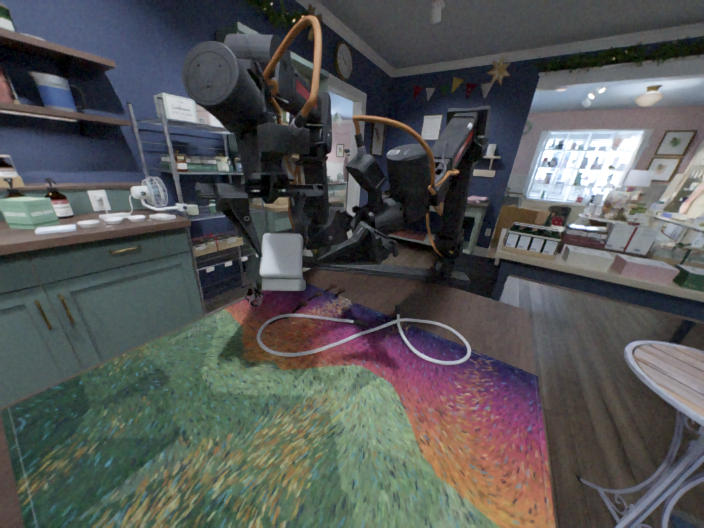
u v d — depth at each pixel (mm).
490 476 277
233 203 275
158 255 1315
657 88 3691
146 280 1305
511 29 2536
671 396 610
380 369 413
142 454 275
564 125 5499
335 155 9022
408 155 331
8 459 264
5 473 253
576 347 1914
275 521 231
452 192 624
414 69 3636
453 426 329
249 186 296
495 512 248
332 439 303
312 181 611
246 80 248
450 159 416
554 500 995
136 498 240
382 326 514
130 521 225
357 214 362
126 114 1463
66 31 1212
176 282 1435
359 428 318
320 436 306
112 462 267
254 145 296
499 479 275
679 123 4646
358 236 315
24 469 256
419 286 718
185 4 1561
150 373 376
